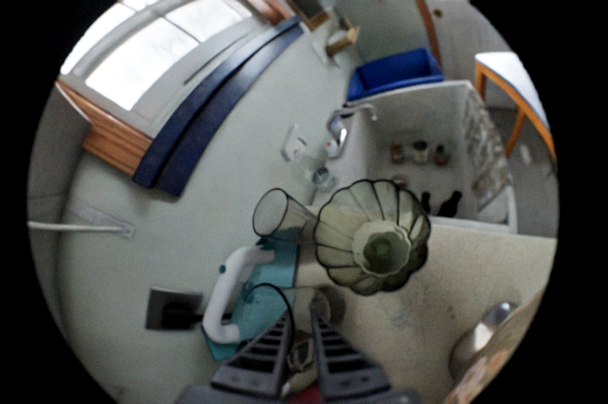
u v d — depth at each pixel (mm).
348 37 440
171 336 212
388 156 685
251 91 321
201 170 267
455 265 121
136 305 171
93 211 125
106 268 138
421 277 145
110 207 151
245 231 353
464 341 65
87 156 109
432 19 330
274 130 388
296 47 407
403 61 561
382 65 652
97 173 128
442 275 128
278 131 398
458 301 100
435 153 464
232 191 320
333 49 519
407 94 406
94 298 106
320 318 105
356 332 163
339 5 552
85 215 113
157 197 212
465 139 324
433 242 151
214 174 287
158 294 204
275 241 269
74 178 94
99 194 134
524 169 317
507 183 131
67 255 77
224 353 165
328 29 553
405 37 587
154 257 209
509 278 58
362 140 570
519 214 334
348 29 493
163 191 219
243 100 310
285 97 402
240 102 306
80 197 106
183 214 249
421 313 125
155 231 211
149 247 203
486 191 216
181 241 247
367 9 511
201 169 267
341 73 658
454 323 90
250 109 327
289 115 422
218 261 306
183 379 201
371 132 637
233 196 323
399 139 614
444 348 81
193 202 261
